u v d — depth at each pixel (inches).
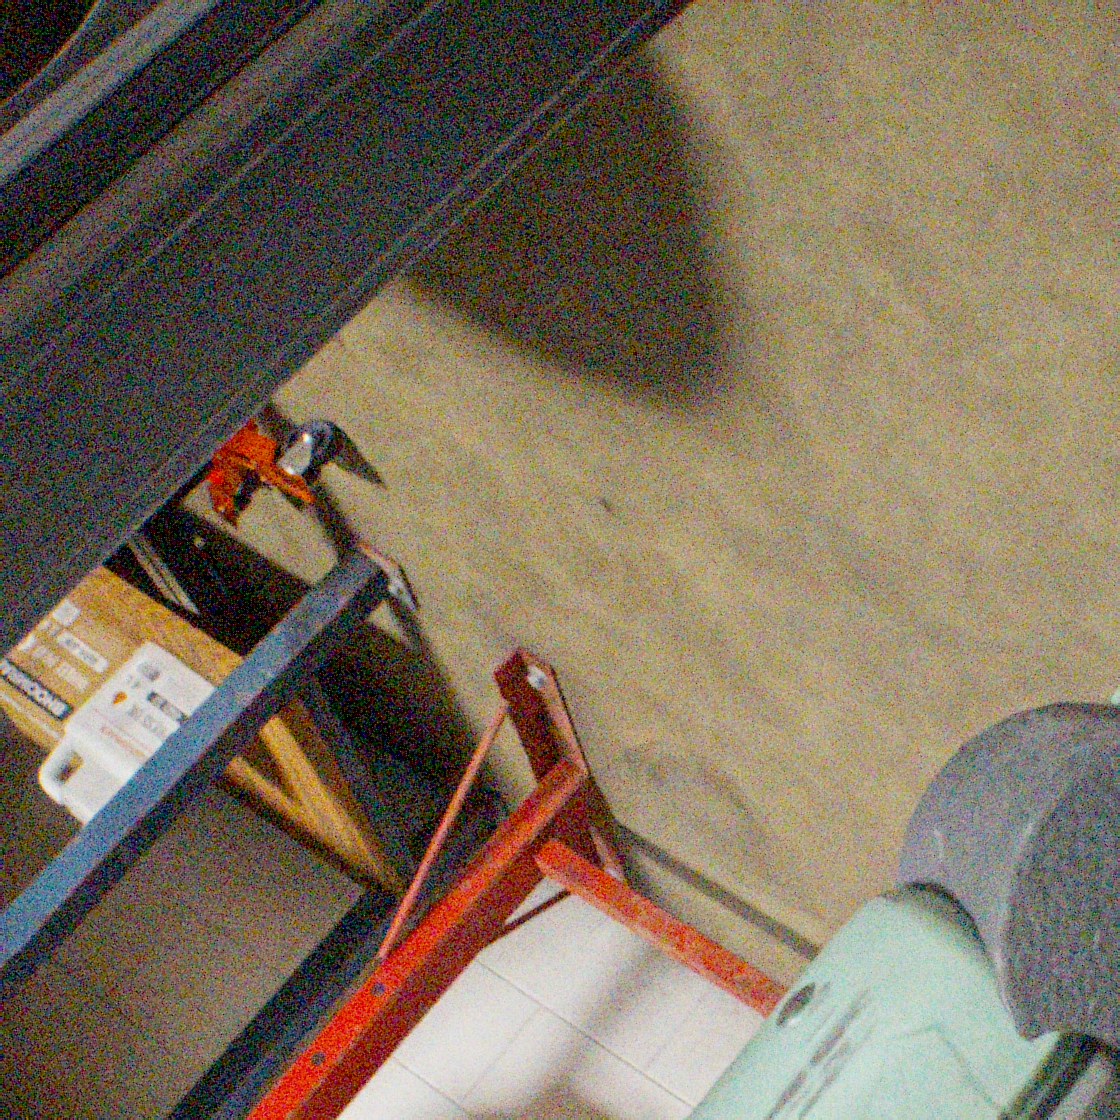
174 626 108.07
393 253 26.31
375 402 90.68
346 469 99.24
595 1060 122.80
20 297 22.93
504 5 26.28
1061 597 67.91
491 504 91.49
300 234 25.16
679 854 112.90
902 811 89.58
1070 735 3.19
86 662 114.52
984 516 66.99
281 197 24.77
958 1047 3.00
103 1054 125.39
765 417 70.73
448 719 120.16
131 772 108.32
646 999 124.47
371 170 25.62
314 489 104.22
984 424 62.89
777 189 59.97
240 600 128.23
